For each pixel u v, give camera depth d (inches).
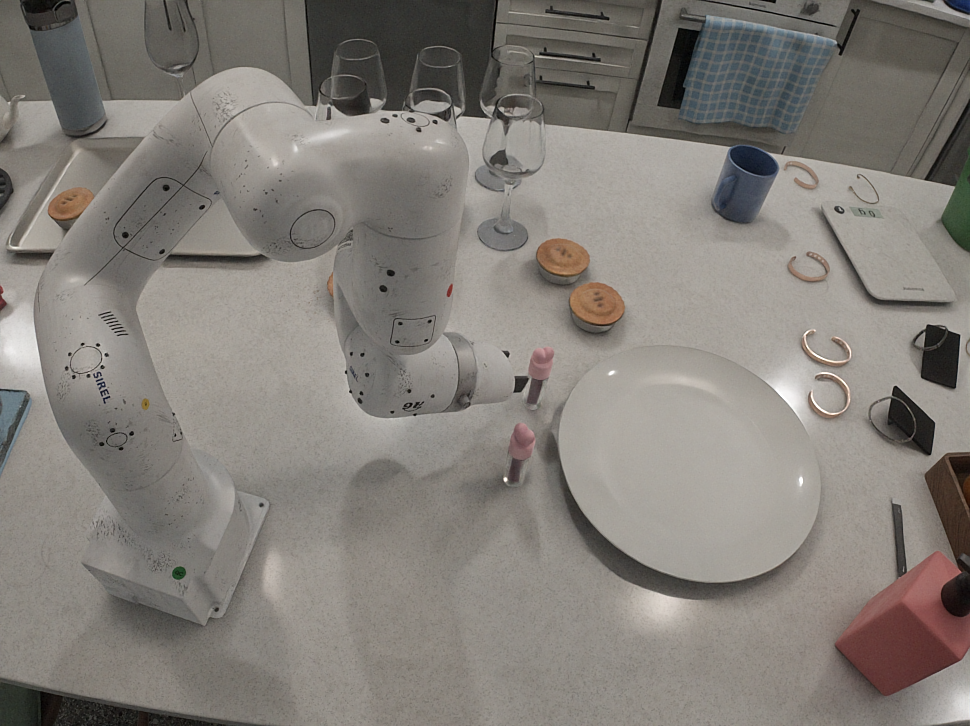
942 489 28.95
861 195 44.53
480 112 92.85
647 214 40.59
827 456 30.72
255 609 24.38
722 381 32.28
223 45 86.00
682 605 25.83
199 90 17.81
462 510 27.71
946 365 34.32
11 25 81.72
